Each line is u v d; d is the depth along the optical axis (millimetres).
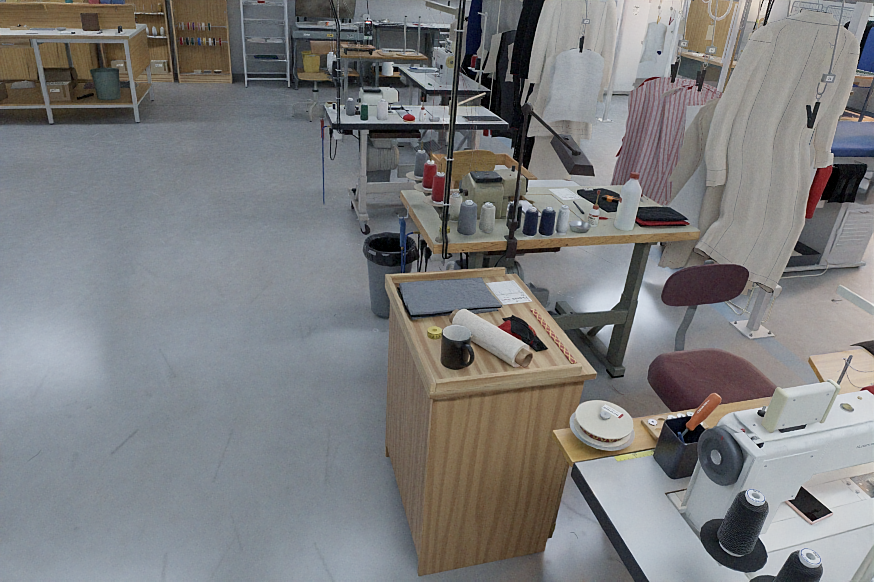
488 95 5174
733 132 2626
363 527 2061
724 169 2709
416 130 4136
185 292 3364
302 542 1989
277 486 2192
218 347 2926
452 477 1726
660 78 3327
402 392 1943
